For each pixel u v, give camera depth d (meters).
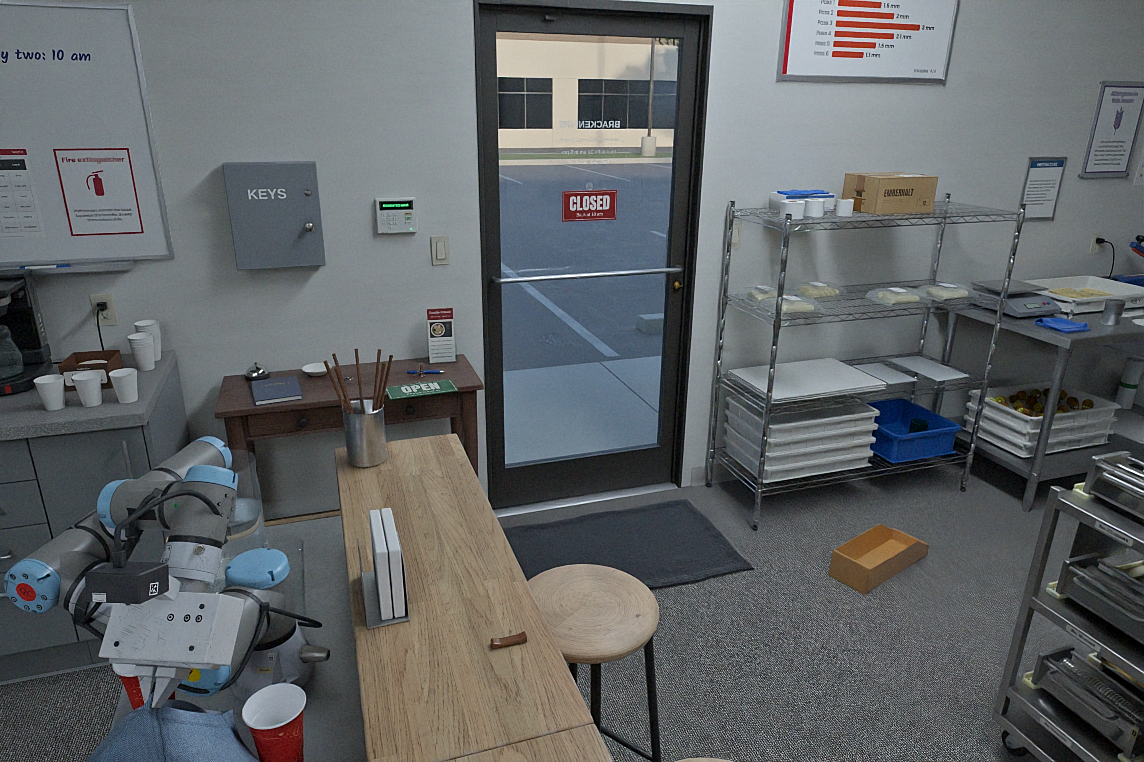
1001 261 3.871
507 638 1.051
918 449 3.518
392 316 2.953
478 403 3.191
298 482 3.050
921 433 3.472
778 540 3.238
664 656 2.551
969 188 3.653
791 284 3.503
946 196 3.580
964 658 2.555
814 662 2.530
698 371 3.495
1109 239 4.067
